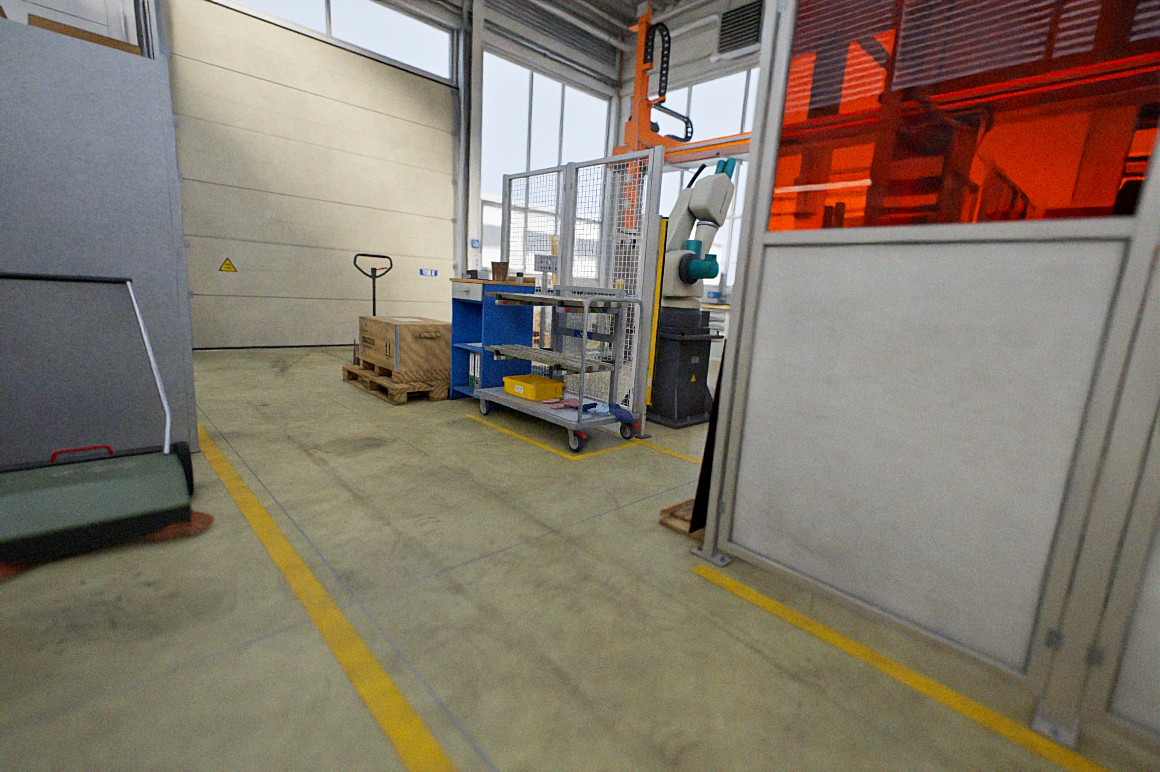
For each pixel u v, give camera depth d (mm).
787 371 1841
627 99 10016
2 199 2322
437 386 4494
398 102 7397
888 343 1605
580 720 1301
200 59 5895
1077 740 1360
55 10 5187
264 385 4680
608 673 1463
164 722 1235
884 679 1517
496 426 3840
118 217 2573
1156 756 1333
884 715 1387
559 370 3408
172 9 5680
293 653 1468
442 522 2291
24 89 2313
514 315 4285
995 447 1439
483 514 2393
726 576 2000
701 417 4401
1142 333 1217
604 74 9717
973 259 1440
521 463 3094
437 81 7718
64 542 1832
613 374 3785
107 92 2479
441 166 7981
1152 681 1269
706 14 8681
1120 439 1256
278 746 1187
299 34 6477
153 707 1274
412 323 4496
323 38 6706
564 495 2665
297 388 4645
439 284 8182
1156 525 1236
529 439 3574
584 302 3282
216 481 2579
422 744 1209
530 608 1728
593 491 2741
